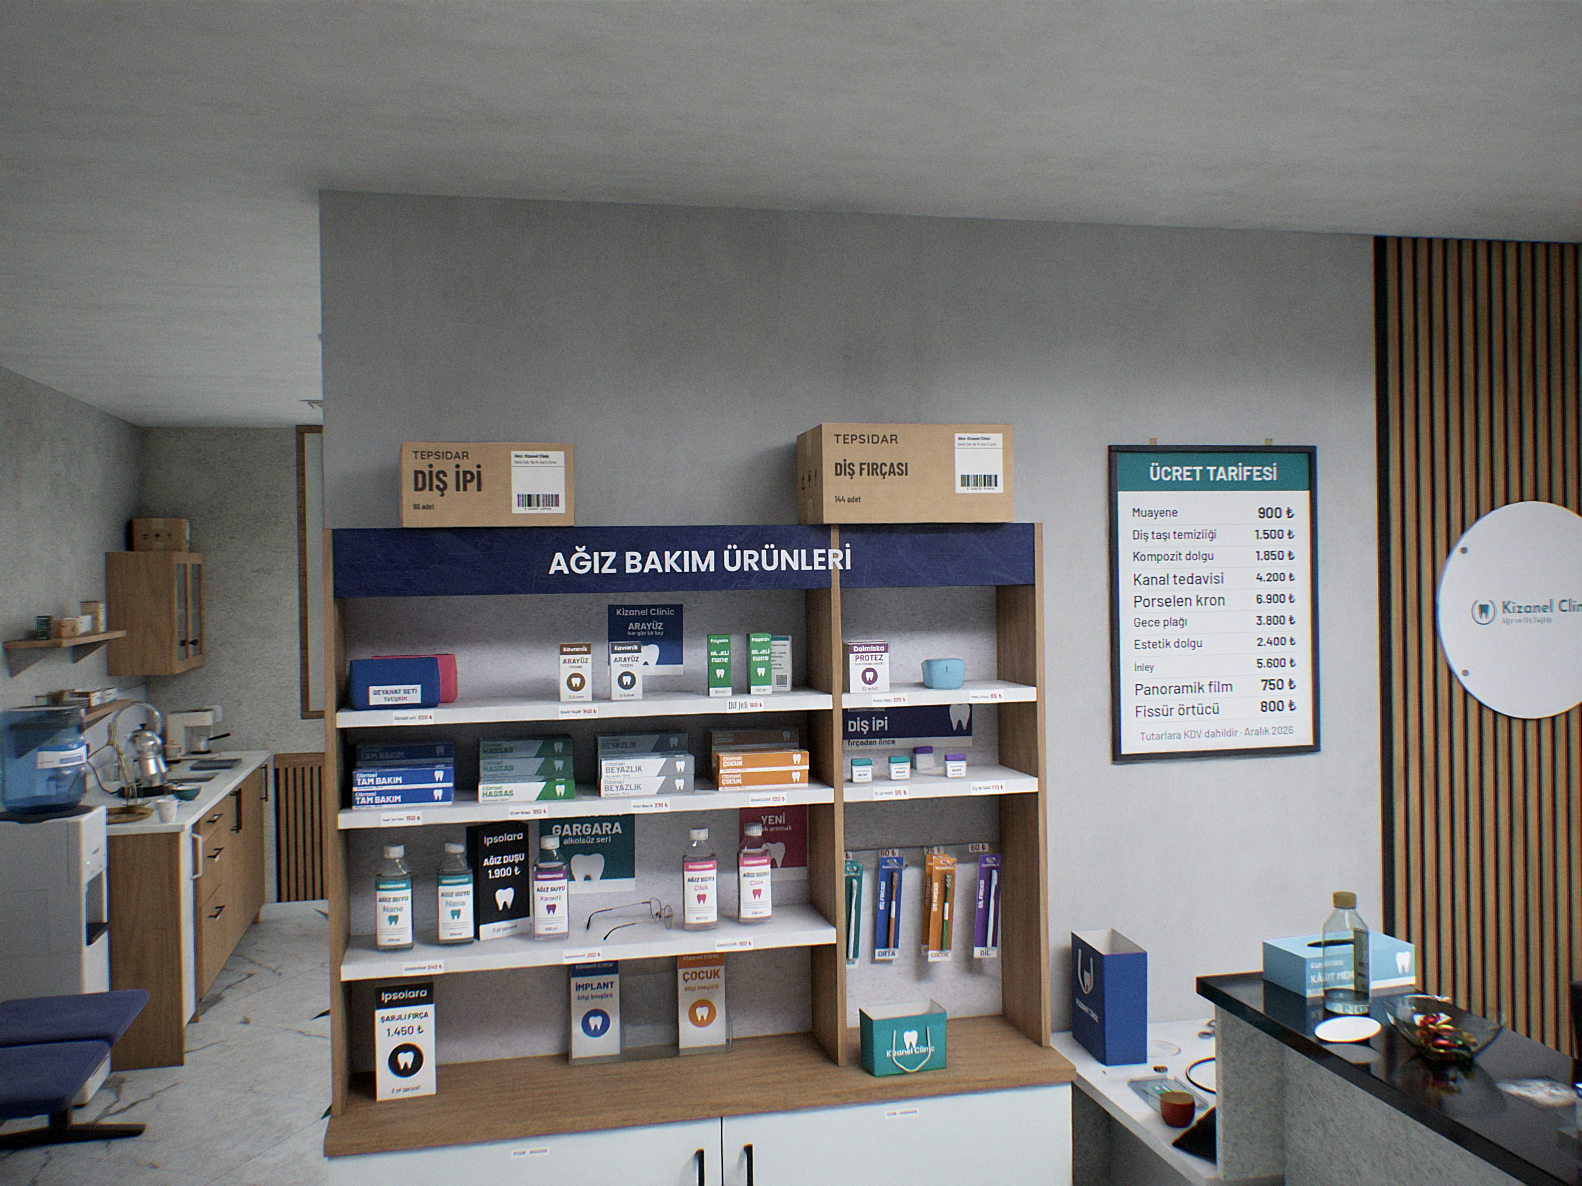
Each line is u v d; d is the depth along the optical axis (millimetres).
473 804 2709
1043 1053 2899
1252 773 3334
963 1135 2783
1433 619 3437
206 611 7333
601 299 2991
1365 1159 2219
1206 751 3285
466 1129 2559
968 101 2379
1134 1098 2804
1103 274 3247
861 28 2050
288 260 3495
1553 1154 1690
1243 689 3318
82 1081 3881
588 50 2119
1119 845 3259
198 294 3897
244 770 6608
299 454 2971
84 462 6211
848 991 3078
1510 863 3488
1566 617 3498
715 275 3045
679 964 2955
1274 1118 2441
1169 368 3284
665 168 2747
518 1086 2759
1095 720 3245
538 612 2928
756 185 2879
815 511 2860
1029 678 2967
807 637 3038
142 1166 4318
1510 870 3488
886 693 2859
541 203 2963
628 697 2802
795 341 3085
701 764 3005
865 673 2876
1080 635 3236
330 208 2869
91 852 4881
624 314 3002
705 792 2811
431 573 2659
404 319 2902
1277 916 3350
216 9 1945
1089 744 3242
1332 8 2003
